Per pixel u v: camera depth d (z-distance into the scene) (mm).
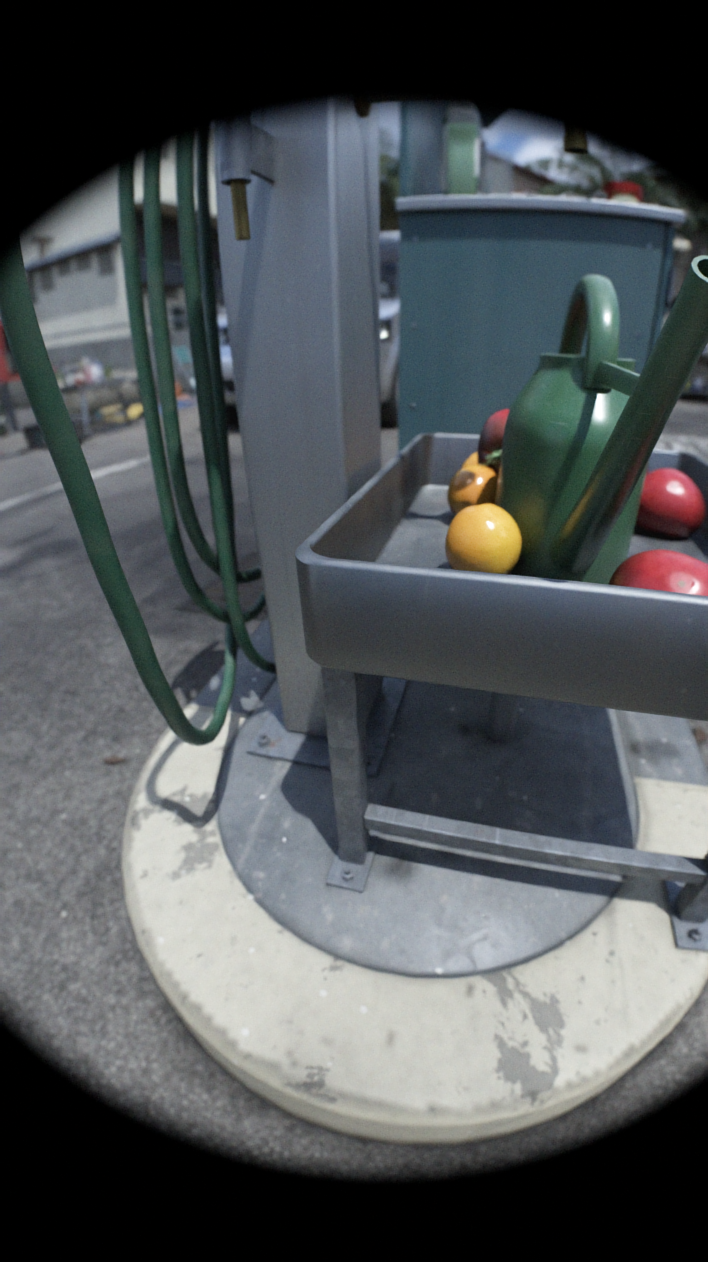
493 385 898
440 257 800
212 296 552
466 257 791
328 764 671
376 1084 361
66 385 4155
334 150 341
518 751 699
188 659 1164
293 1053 381
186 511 516
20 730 938
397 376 3934
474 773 664
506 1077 363
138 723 966
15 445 4362
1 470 3307
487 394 909
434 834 486
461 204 736
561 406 412
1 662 1150
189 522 524
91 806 783
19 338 195
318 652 370
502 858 552
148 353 449
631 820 591
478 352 873
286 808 614
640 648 303
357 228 420
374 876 534
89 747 904
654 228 691
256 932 477
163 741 718
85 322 10438
